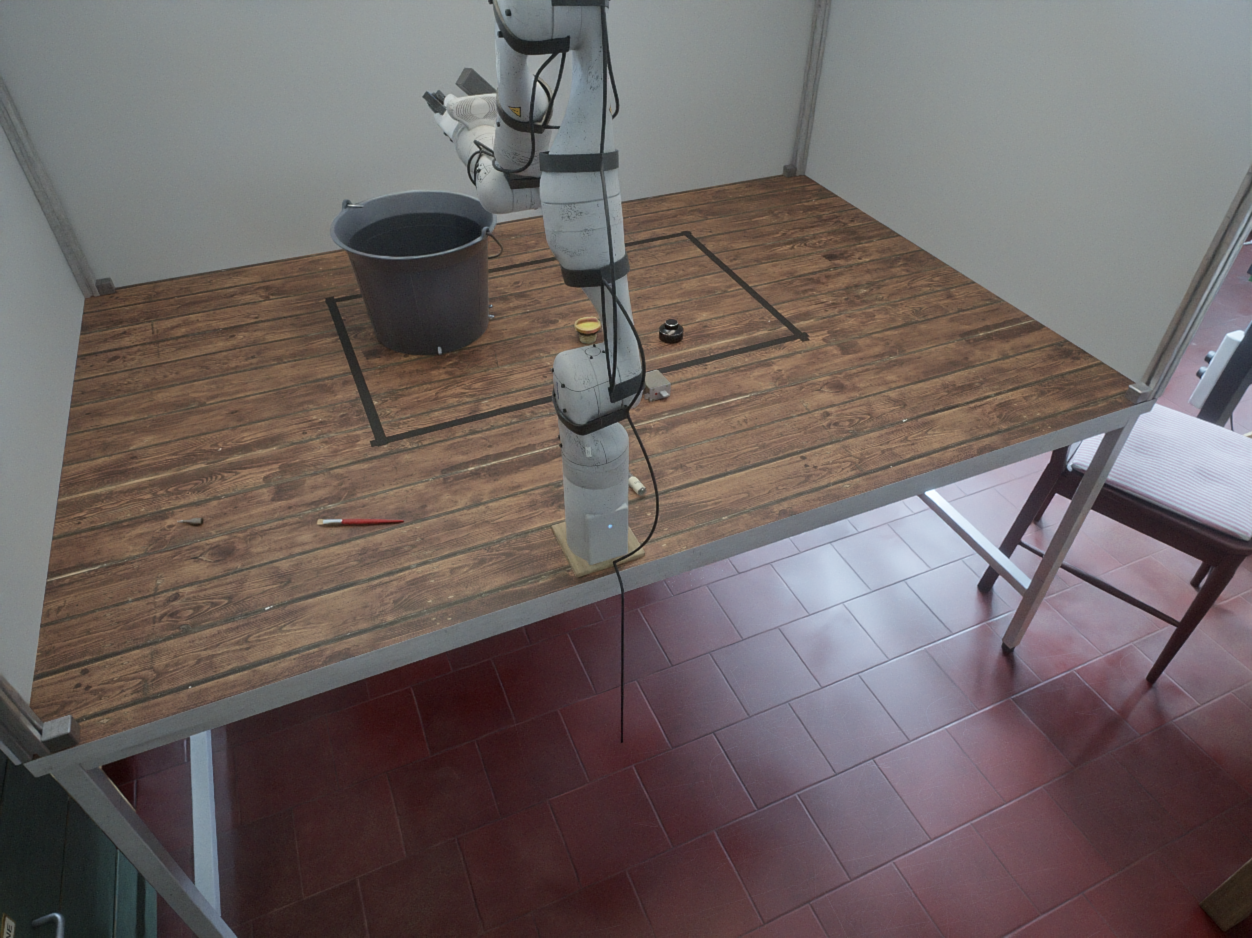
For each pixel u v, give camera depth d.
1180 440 1.881
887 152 2.010
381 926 1.538
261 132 1.743
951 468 1.374
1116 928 1.543
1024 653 2.025
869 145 2.063
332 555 1.199
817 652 2.023
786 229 2.065
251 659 1.059
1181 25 1.314
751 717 1.883
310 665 1.052
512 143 1.001
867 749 1.823
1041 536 2.336
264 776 1.766
